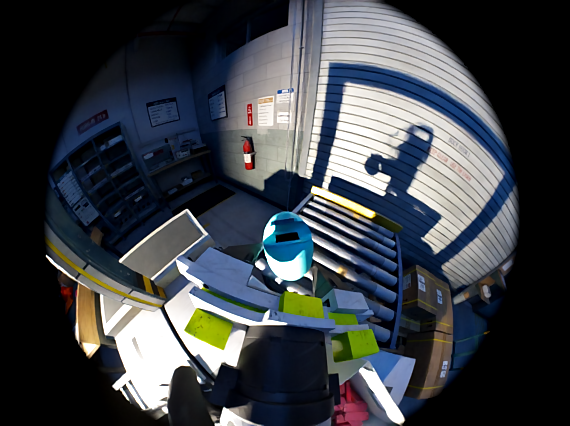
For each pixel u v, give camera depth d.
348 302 0.079
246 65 0.722
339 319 0.070
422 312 0.376
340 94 0.576
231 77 0.901
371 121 0.575
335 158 0.934
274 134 1.202
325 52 0.368
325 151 0.949
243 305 0.062
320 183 1.182
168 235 0.366
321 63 0.452
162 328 0.164
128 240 1.148
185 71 0.921
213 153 2.235
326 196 0.696
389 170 0.692
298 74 0.622
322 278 0.115
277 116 1.035
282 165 1.416
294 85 0.728
